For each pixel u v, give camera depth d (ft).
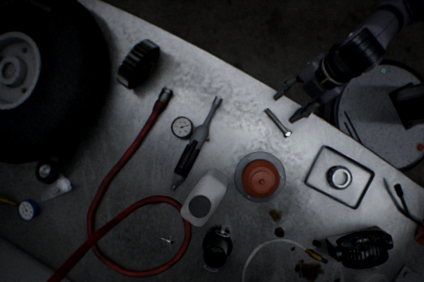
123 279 3.025
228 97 2.681
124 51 2.562
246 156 2.779
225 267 3.018
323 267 3.040
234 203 2.885
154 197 2.774
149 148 2.762
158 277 3.026
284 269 3.035
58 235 2.914
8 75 2.213
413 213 2.944
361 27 1.866
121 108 2.676
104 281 3.026
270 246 2.982
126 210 2.614
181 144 2.762
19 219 2.868
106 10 2.470
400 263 3.053
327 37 5.308
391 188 2.887
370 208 2.924
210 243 2.593
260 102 2.699
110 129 2.713
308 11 5.195
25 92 2.299
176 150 2.772
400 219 2.954
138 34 2.535
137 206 2.691
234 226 2.934
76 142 2.727
